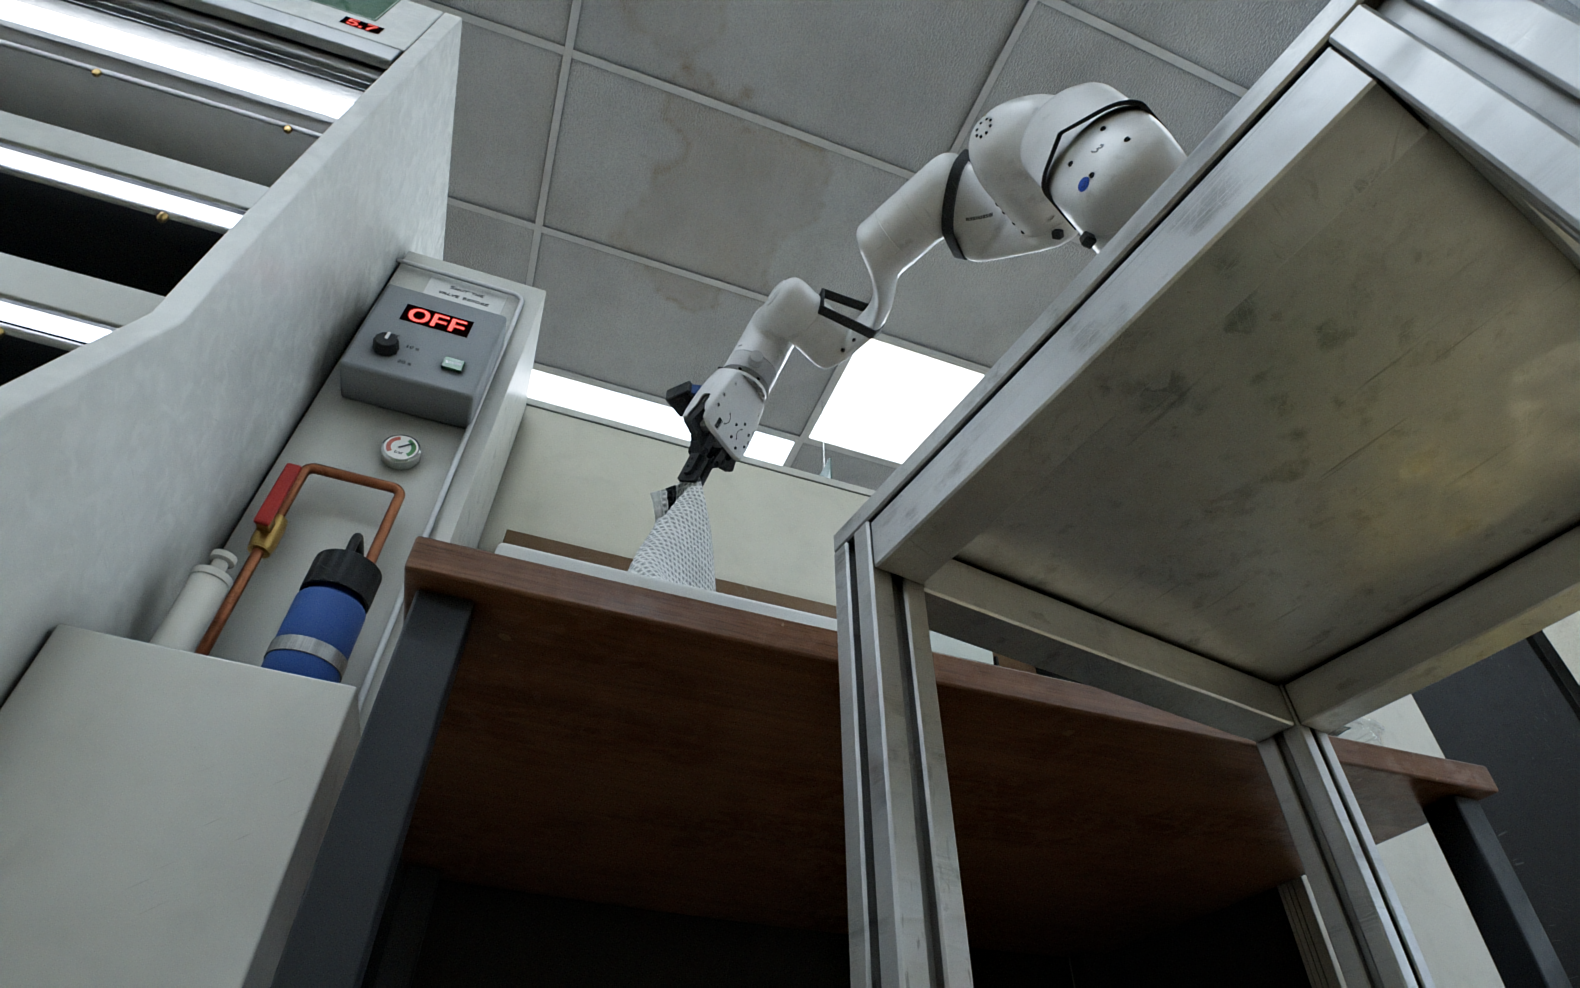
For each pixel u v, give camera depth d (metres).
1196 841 0.874
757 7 2.244
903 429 3.400
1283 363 0.405
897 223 1.003
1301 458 0.453
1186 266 0.325
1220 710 0.594
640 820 0.855
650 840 0.899
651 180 2.632
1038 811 0.813
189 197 0.986
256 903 0.552
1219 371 0.410
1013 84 2.380
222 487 0.894
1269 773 0.617
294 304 0.967
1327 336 0.392
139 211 1.001
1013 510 0.492
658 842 0.903
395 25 1.236
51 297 0.745
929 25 2.266
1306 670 0.622
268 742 0.625
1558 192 0.199
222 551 0.814
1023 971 1.247
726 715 0.675
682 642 0.594
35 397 0.545
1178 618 0.572
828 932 1.190
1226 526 0.498
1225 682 0.597
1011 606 0.523
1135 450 0.452
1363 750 0.747
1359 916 0.521
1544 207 0.213
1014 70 2.350
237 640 0.860
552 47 2.329
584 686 0.646
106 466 0.653
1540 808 1.972
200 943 0.525
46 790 0.548
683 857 0.938
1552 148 0.204
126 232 1.023
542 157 2.587
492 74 2.396
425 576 0.543
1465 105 0.231
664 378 3.242
